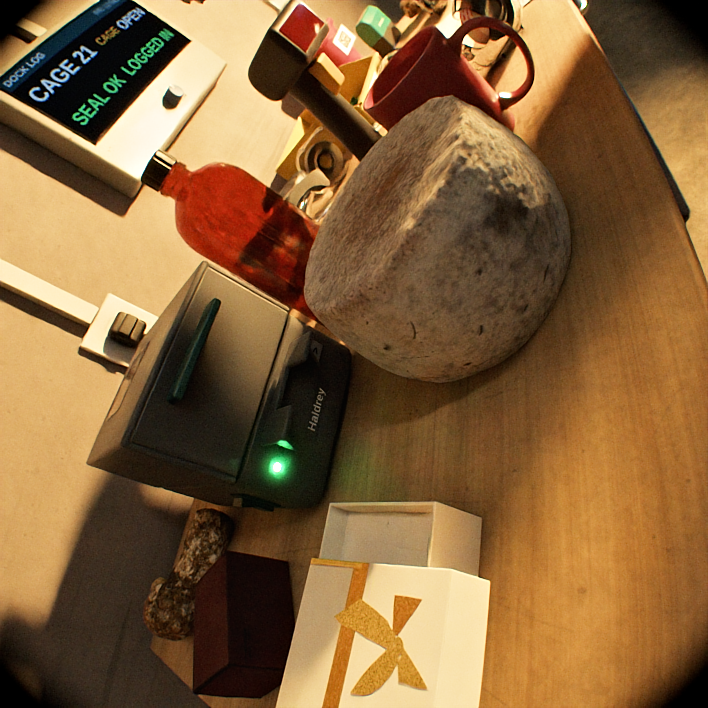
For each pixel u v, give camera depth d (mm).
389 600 142
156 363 240
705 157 1090
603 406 170
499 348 205
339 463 303
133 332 507
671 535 129
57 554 408
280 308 307
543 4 368
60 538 415
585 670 129
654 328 166
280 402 276
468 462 214
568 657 136
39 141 508
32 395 439
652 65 1395
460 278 177
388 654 130
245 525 376
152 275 577
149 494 491
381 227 193
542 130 285
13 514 392
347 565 168
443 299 182
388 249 178
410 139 213
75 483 442
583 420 175
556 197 195
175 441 234
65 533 420
